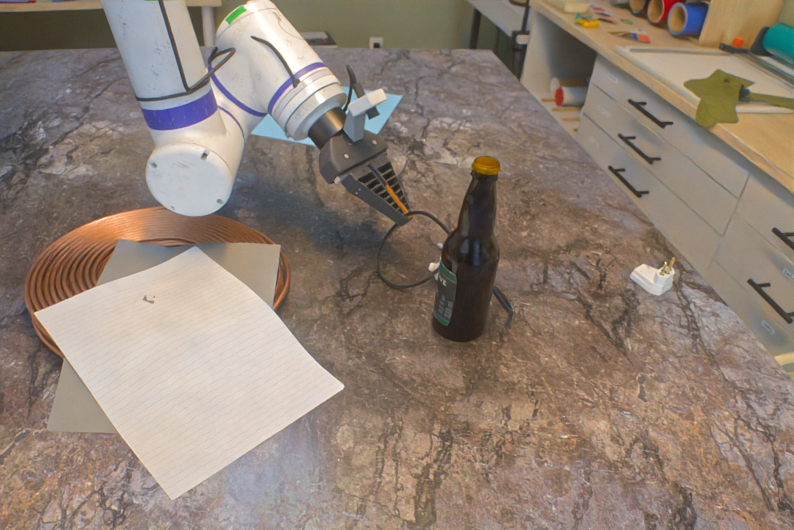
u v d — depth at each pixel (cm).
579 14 204.3
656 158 163.7
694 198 153.1
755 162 130.1
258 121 88.2
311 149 115.5
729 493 61.8
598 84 189.3
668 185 162.2
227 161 75.0
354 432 64.8
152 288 75.9
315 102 80.4
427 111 133.5
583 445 65.6
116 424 63.0
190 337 69.4
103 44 304.8
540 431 66.7
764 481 63.2
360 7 323.0
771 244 131.0
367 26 329.7
